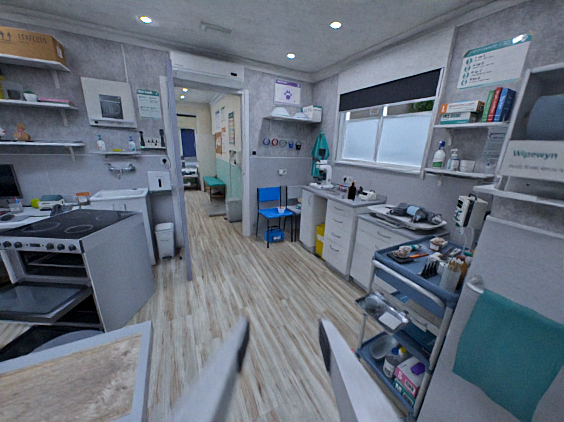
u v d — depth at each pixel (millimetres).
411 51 1839
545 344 514
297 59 2537
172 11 1683
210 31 1895
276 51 2344
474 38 1497
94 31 1963
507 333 570
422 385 986
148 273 1893
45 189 2118
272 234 3152
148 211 2346
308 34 1950
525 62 1292
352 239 2180
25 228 1346
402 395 1105
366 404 83
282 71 2876
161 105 2392
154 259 2459
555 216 537
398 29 1790
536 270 573
